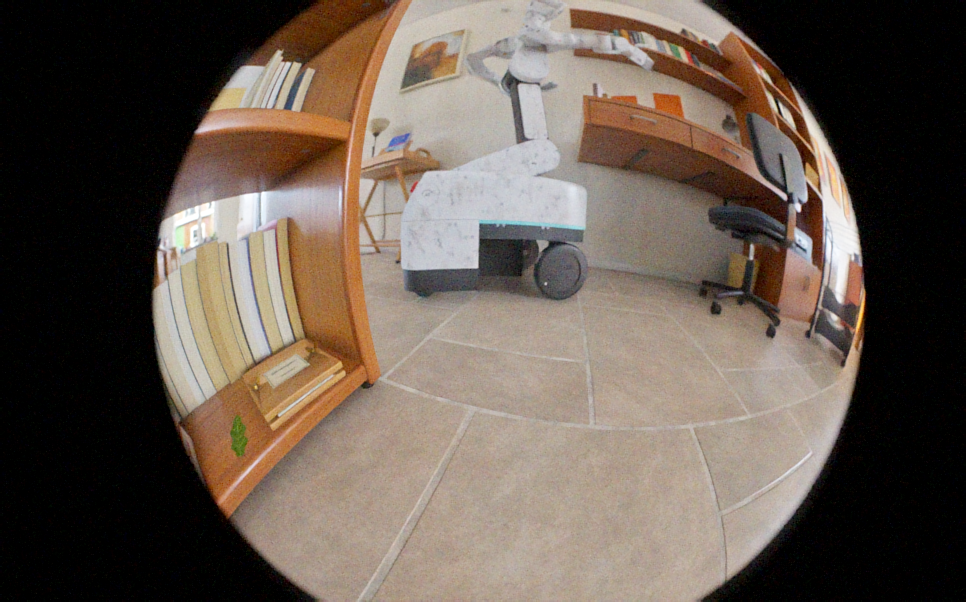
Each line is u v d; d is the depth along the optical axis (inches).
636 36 21.93
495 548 4.58
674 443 8.45
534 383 14.20
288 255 10.18
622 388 13.45
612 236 51.40
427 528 5.03
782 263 24.20
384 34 4.60
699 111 31.46
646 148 28.94
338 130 6.28
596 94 27.35
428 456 8.46
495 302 27.87
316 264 9.74
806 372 8.32
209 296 4.17
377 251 64.05
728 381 12.20
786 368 10.84
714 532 2.53
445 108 48.55
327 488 5.12
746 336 19.36
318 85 6.02
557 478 7.74
